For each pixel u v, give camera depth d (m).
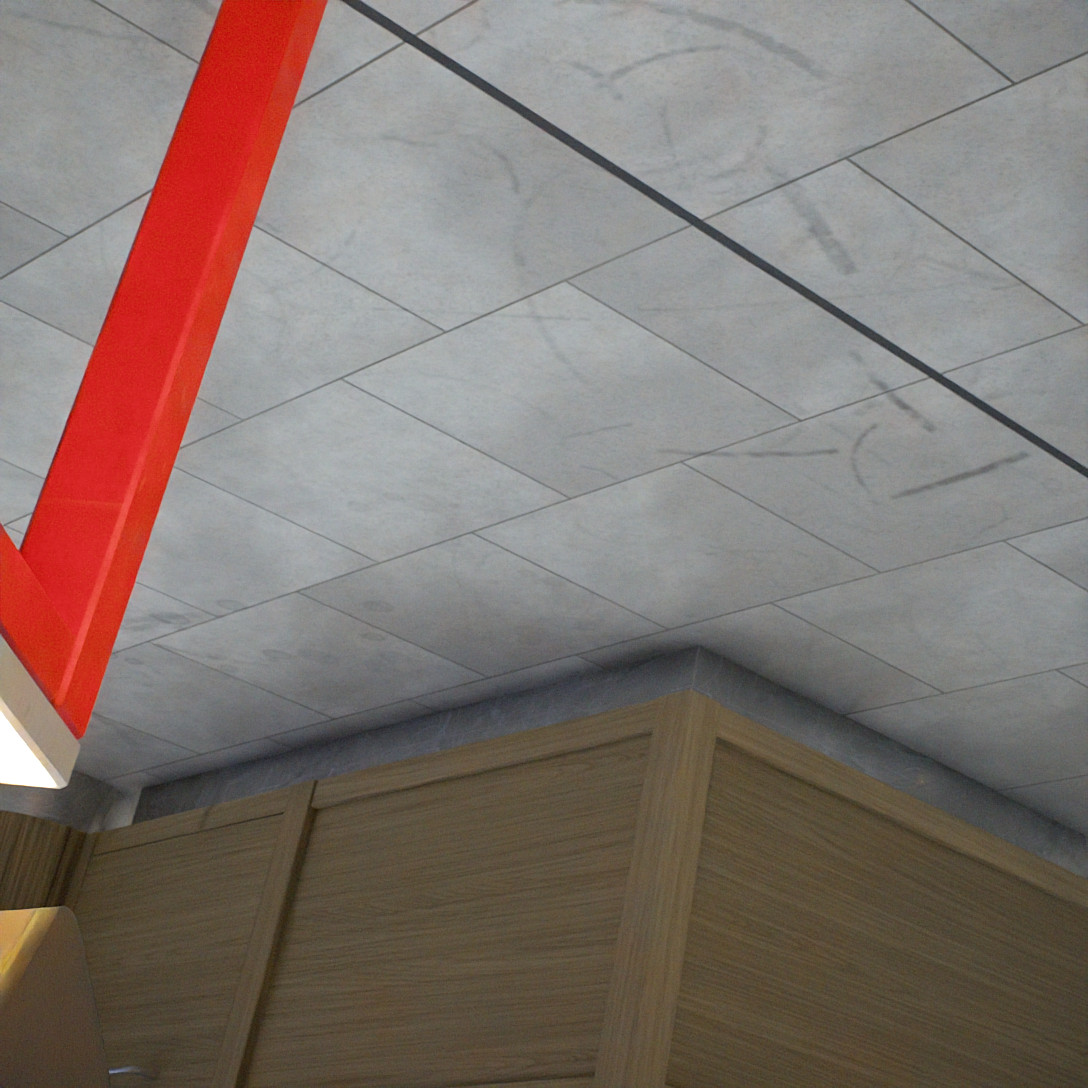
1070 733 2.599
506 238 1.804
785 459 2.082
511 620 2.520
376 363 2.022
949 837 2.632
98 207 1.846
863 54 1.533
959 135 1.600
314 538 2.390
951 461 2.042
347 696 2.816
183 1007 2.800
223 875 2.897
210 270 0.626
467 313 1.920
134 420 0.595
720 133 1.637
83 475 0.586
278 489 2.292
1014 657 2.423
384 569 2.439
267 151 0.670
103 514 0.578
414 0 1.546
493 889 2.488
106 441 0.592
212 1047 2.705
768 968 2.360
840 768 2.536
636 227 1.764
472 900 2.505
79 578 0.567
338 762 2.929
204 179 0.645
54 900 3.154
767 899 2.395
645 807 2.351
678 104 1.612
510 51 1.583
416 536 2.350
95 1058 0.162
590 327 1.913
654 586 2.383
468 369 2.009
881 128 1.605
